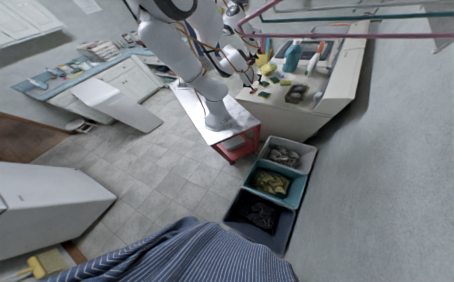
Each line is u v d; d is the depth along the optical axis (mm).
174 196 1442
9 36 1368
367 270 308
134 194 1521
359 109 734
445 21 362
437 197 256
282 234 797
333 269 394
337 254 407
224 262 361
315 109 778
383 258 290
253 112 1087
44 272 947
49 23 1523
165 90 2807
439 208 246
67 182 1373
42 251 1138
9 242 897
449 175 255
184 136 1947
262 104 935
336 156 718
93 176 1751
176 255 297
